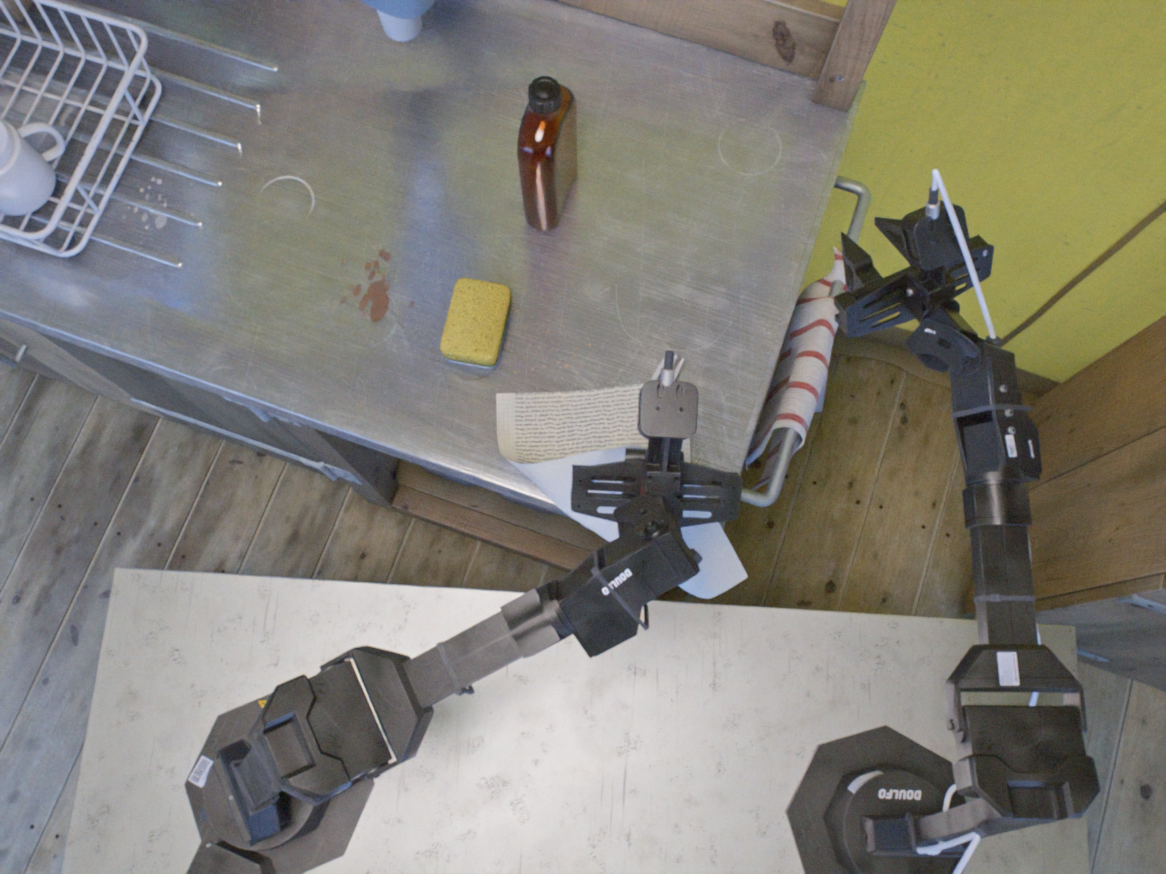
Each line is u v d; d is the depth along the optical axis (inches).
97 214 44.89
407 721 31.95
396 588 48.74
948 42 47.31
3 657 74.71
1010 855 45.64
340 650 48.00
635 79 47.49
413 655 47.93
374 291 44.75
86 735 47.05
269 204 45.89
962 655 47.88
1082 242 58.52
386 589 48.72
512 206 45.84
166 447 78.74
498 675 47.69
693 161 46.39
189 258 45.23
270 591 48.71
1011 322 70.21
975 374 33.61
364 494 73.52
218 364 43.96
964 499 33.67
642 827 45.98
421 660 32.33
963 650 47.94
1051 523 64.54
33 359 66.23
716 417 43.31
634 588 30.79
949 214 32.61
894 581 75.97
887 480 77.94
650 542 30.39
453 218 45.70
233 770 37.94
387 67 47.68
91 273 45.06
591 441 42.57
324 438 55.64
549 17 48.35
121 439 78.91
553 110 38.28
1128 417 58.68
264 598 48.63
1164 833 71.44
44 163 44.54
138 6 48.56
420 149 46.58
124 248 45.31
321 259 45.20
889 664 47.78
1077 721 31.03
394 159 46.46
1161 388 55.81
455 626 48.27
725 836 45.87
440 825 46.02
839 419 79.19
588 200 45.91
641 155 46.48
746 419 43.28
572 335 44.26
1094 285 62.42
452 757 46.76
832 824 44.26
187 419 66.80
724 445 42.99
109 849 45.79
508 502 74.68
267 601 48.59
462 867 45.56
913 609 75.64
